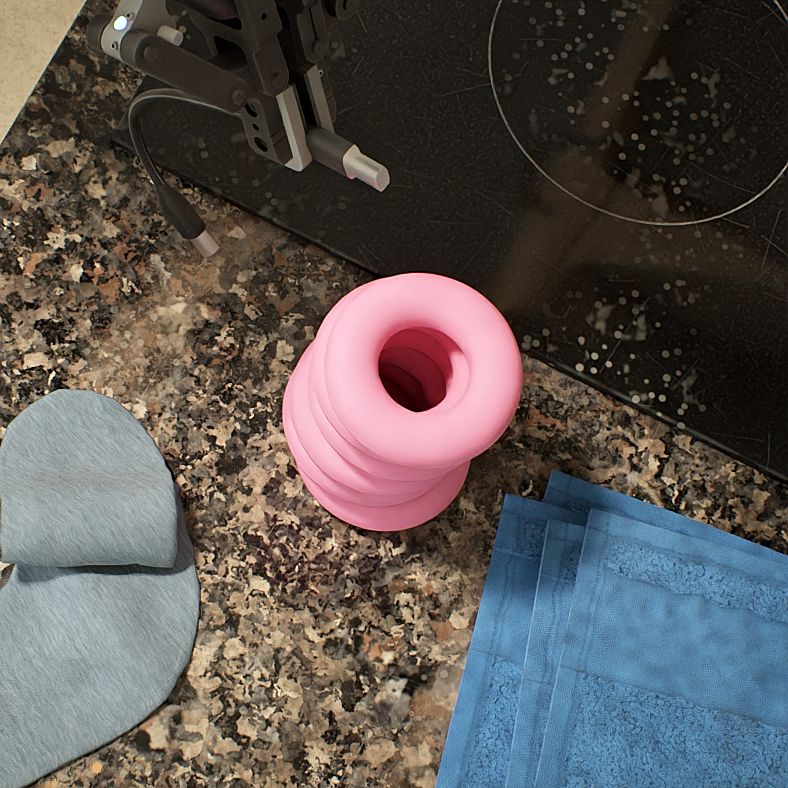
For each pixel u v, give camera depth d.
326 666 0.885
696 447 0.944
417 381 0.879
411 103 0.967
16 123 0.937
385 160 0.955
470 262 0.947
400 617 0.897
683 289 0.960
